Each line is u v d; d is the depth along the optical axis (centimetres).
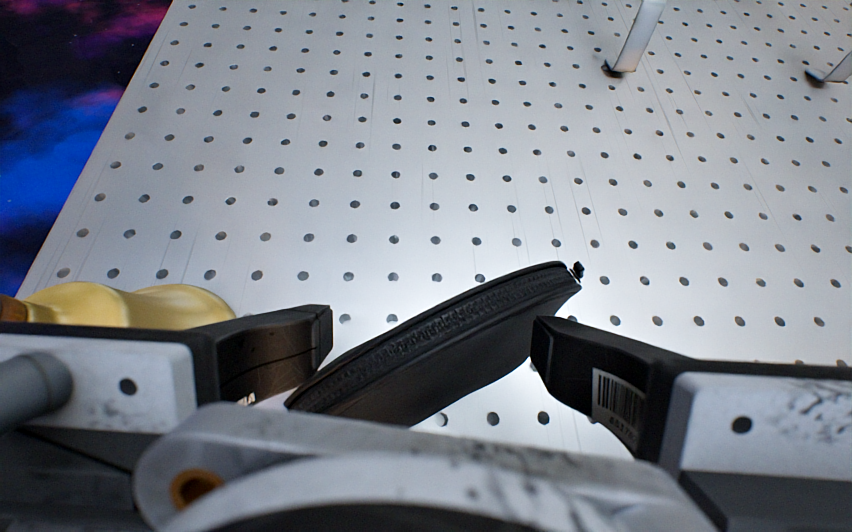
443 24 29.8
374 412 11.6
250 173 21.5
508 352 13.6
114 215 19.6
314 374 11.1
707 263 20.9
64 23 26.3
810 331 19.4
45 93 23.1
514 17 31.0
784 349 18.9
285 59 26.4
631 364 8.3
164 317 14.0
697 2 34.4
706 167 24.5
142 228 19.3
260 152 22.3
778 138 26.7
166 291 16.5
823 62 31.3
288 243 19.6
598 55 29.4
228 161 21.8
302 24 28.4
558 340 10.1
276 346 9.7
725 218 22.6
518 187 22.5
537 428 16.2
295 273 18.8
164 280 18.1
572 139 24.8
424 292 18.8
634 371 8.2
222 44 26.6
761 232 22.3
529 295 10.9
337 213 20.7
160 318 13.8
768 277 20.8
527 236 20.9
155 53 25.6
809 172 25.0
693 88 28.3
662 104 27.2
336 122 23.9
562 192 22.6
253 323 9.6
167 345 5.2
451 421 16.1
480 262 19.9
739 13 34.0
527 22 30.8
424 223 20.8
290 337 10.0
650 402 5.5
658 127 26.0
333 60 26.7
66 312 11.2
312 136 23.2
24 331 5.5
